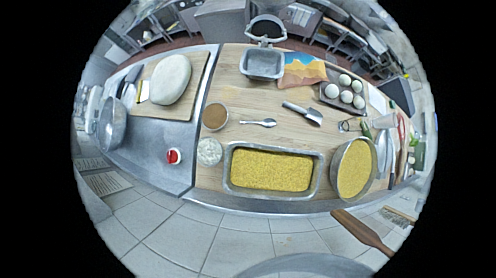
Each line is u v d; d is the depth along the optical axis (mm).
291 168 334
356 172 321
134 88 418
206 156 372
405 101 497
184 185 383
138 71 403
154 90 321
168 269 61
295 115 412
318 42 1378
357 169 321
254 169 333
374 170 306
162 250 98
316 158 320
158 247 100
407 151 408
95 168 145
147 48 1383
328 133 410
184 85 365
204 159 375
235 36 818
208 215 273
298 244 187
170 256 94
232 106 413
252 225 264
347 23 741
